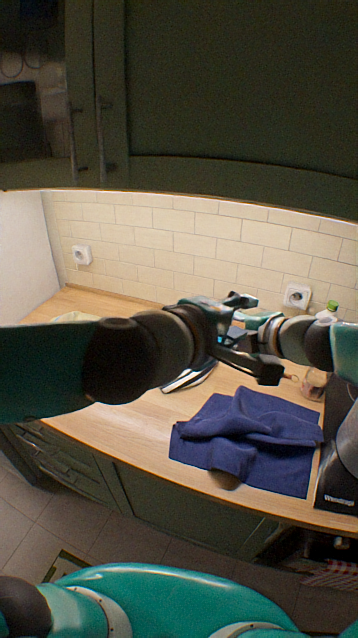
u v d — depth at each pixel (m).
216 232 0.908
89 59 0.441
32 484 1.353
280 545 0.703
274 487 0.600
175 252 1.007
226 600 0.380
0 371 0.160
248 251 0.903
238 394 0.783
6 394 0.162
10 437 1.168
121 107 0.486
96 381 0.208
